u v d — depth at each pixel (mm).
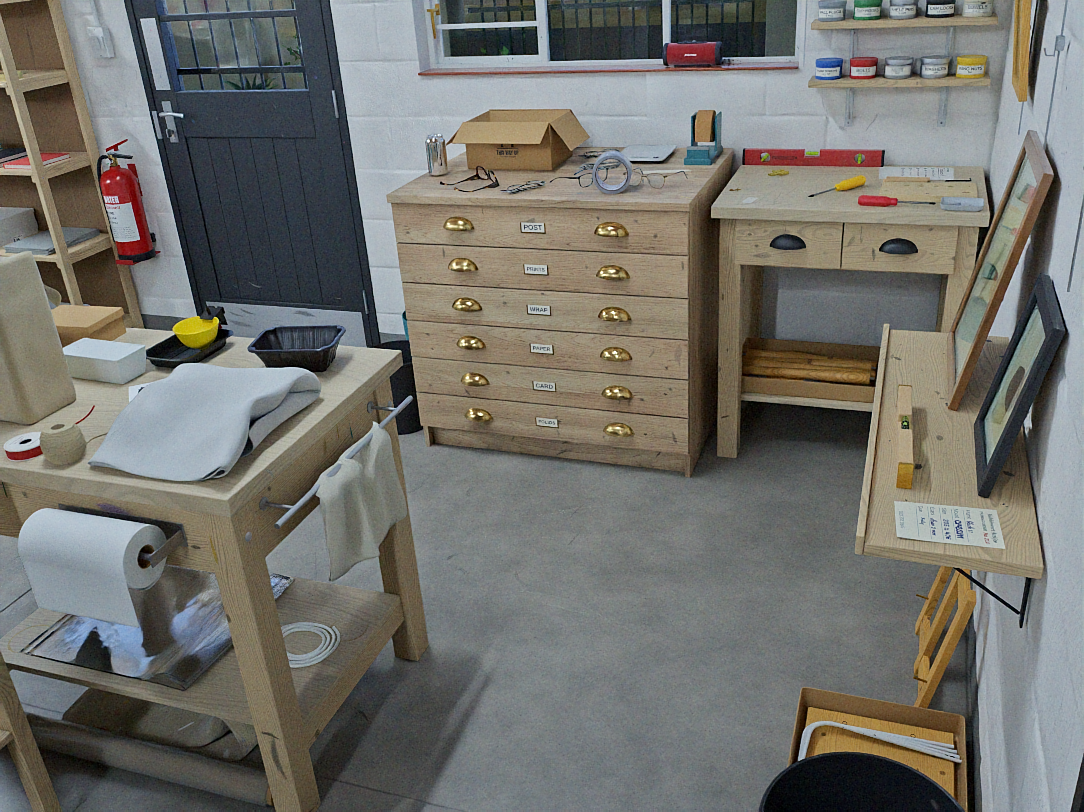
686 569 2739
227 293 4371
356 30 3631
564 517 3015
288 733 1937
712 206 2898
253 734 2214
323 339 2180
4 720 1899
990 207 2995
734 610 2567
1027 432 1720
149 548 1734
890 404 1856
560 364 3135
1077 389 1282
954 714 2116
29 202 4491
